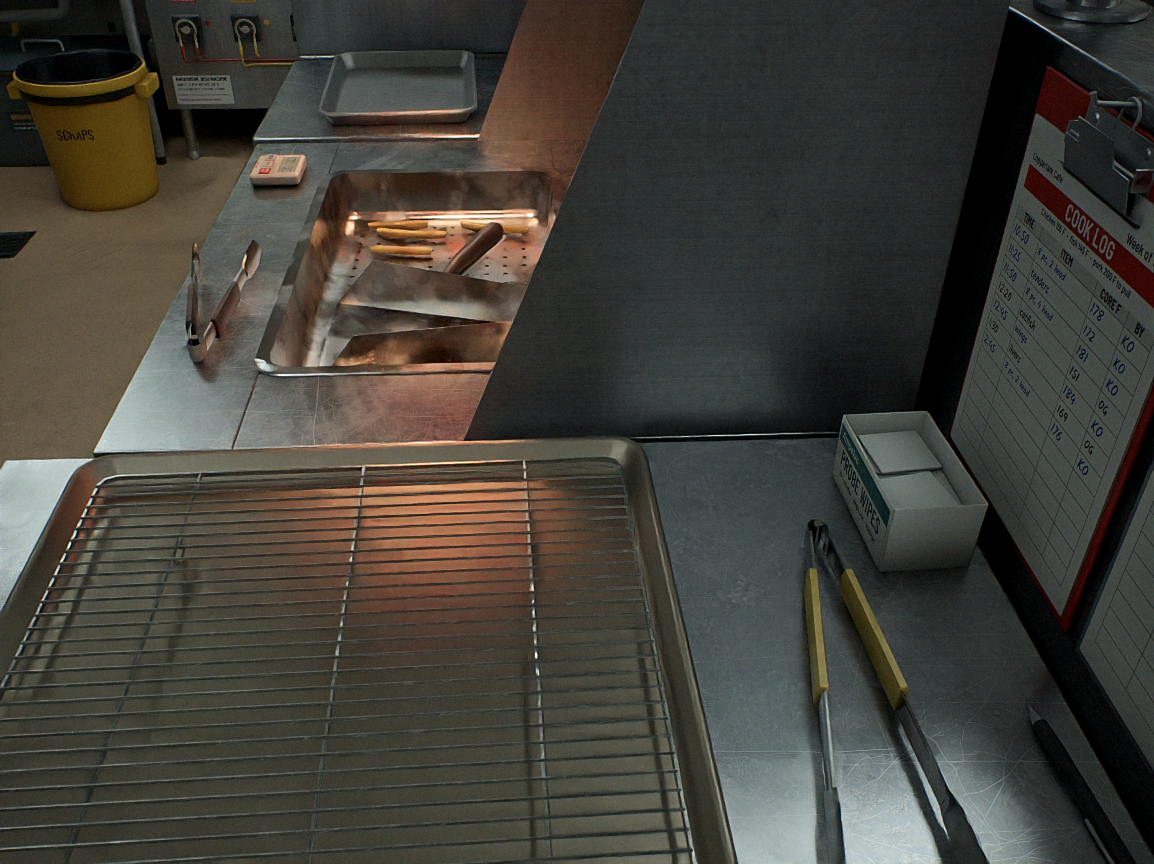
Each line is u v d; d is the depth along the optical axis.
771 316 0.866
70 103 3.276
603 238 0.817
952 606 0.746
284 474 0.853
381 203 1.448
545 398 0.900
